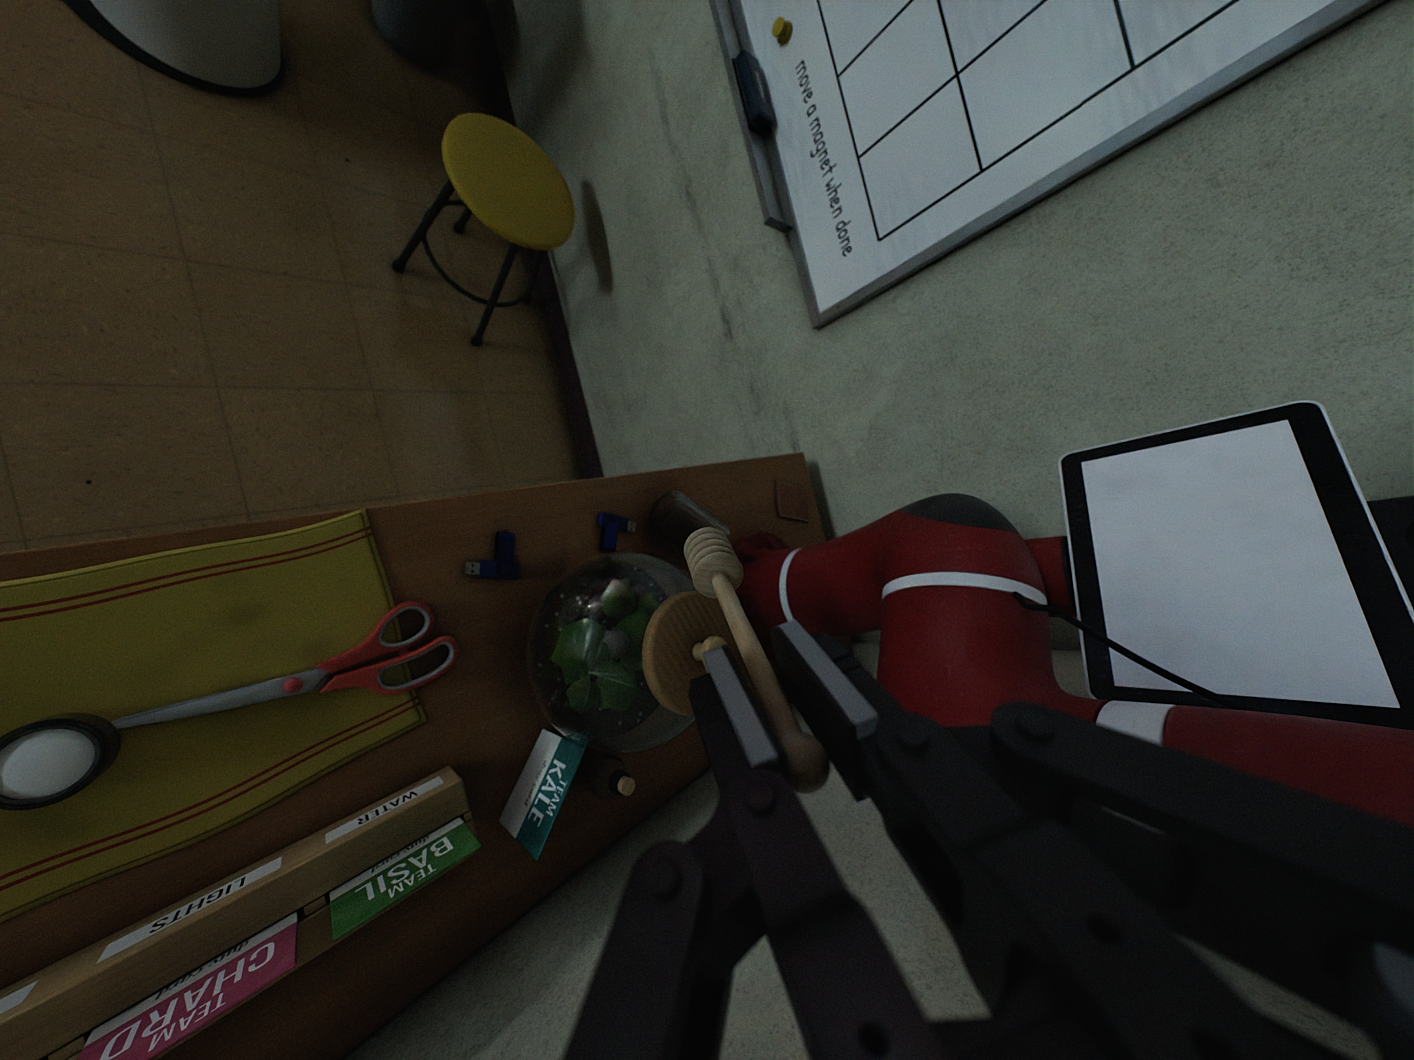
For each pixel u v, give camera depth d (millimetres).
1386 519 306
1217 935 61
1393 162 427
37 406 854
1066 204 594
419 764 394
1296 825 54
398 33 1375
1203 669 333
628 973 57
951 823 63
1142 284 557
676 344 1172
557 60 1319
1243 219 494
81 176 940
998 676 340
